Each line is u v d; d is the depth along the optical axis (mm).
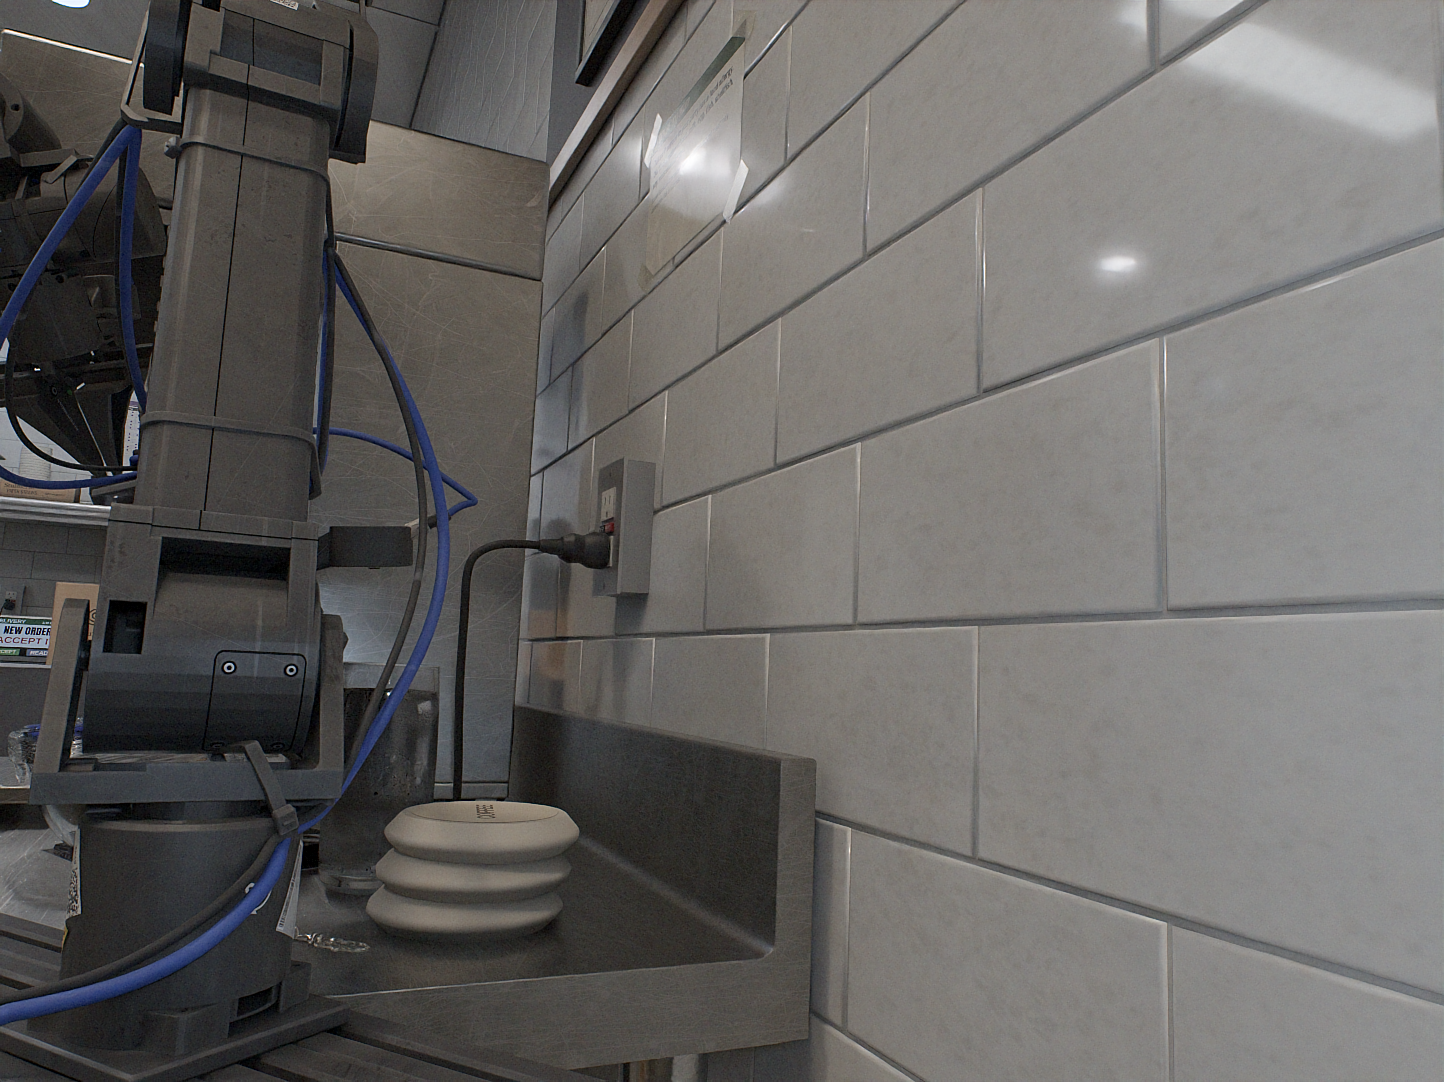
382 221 963
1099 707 376
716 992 499
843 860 526
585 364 1079
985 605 441
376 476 937
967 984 429
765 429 660
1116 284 387
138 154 421
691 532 760
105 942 273
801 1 669
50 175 669
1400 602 281
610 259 1028
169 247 359
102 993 261
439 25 2818
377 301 954
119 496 3692
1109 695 372
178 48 401
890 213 542
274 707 313
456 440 971
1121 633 369
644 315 911
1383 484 286
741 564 673
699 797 617
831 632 559
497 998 456
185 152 375
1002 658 427
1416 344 282
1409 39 292
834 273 593
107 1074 256
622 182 1015
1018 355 436
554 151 1314
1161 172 372
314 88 405
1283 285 324
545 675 1111
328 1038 299
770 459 649
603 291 1045
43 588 3773
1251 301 334
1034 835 400
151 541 307
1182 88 367
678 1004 491
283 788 301
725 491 709
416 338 965
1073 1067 371
